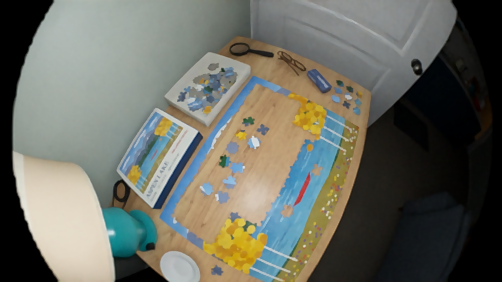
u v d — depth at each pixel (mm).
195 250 364
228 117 515
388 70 595
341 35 618
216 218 403
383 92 710
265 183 440
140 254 341
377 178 1141
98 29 183
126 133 420
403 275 450
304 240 374
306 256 355
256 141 485
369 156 1220
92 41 187
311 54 827
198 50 554
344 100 545
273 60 619
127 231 256
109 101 315
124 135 414
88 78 225
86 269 72
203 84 553
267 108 530
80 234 95
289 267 344
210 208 413
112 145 378
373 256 870
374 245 912
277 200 420
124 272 545
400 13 323
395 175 1138
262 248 369
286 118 516
